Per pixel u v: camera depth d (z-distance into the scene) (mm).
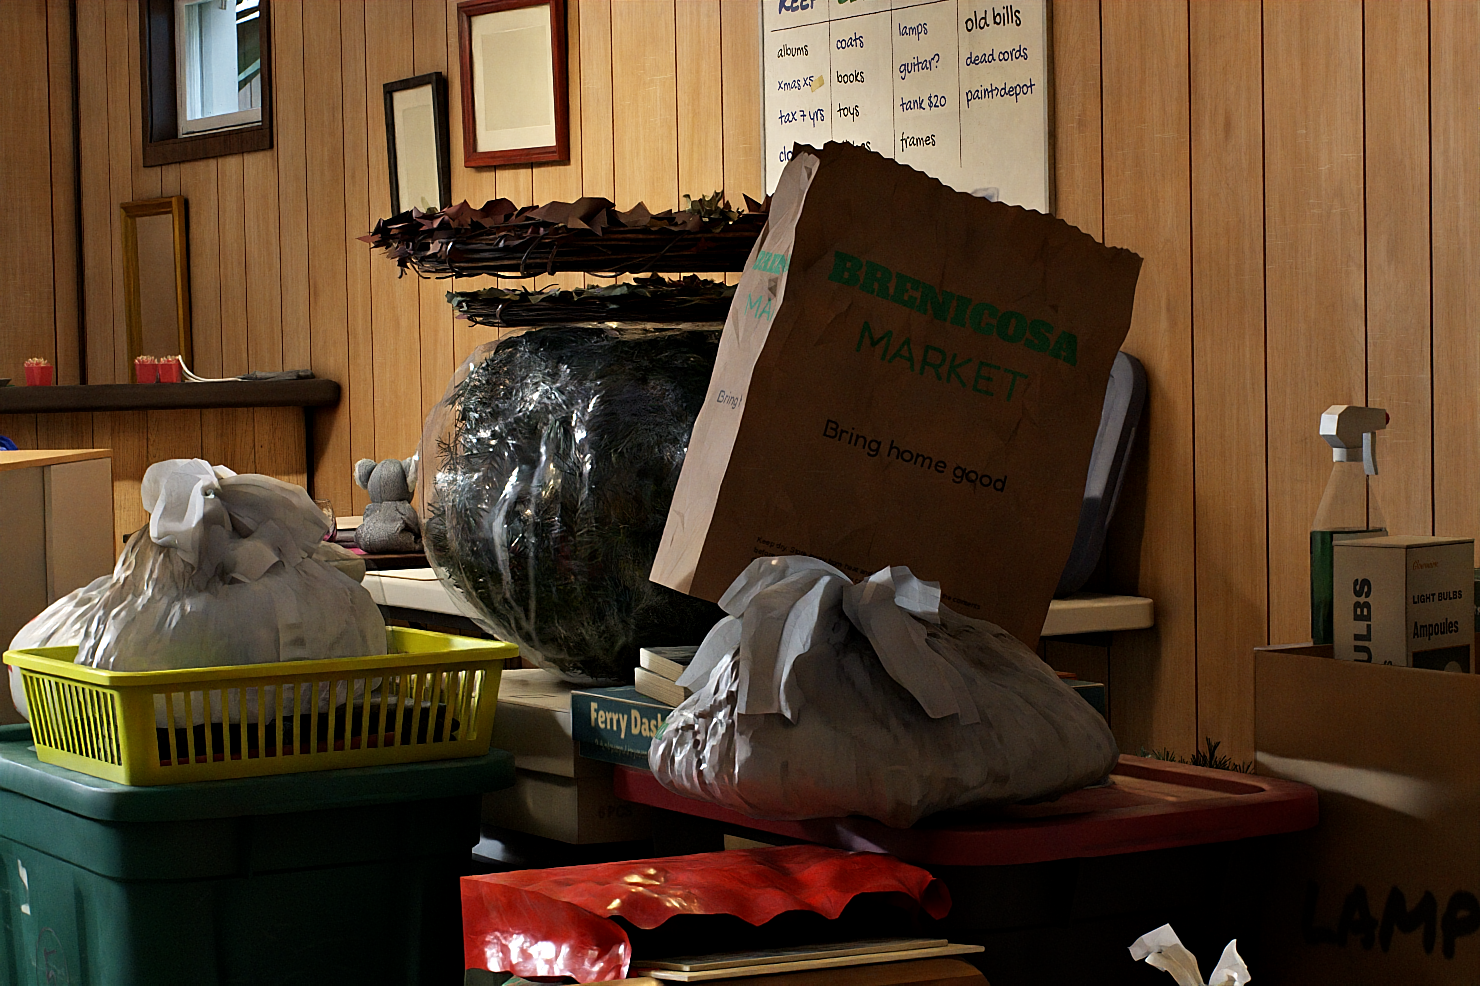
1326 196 4956
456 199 7503
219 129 8894
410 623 7002
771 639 2530
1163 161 5289
